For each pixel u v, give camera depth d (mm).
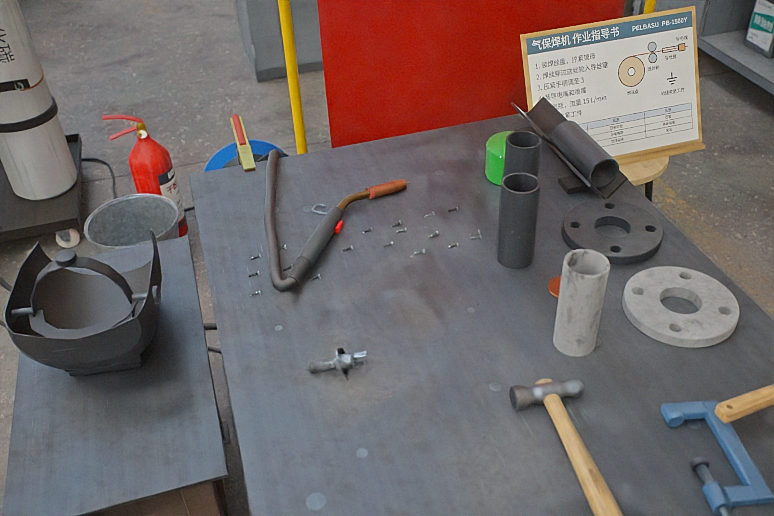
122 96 3556
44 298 1398
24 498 1169
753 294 2348
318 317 1194
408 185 1475
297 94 1780
